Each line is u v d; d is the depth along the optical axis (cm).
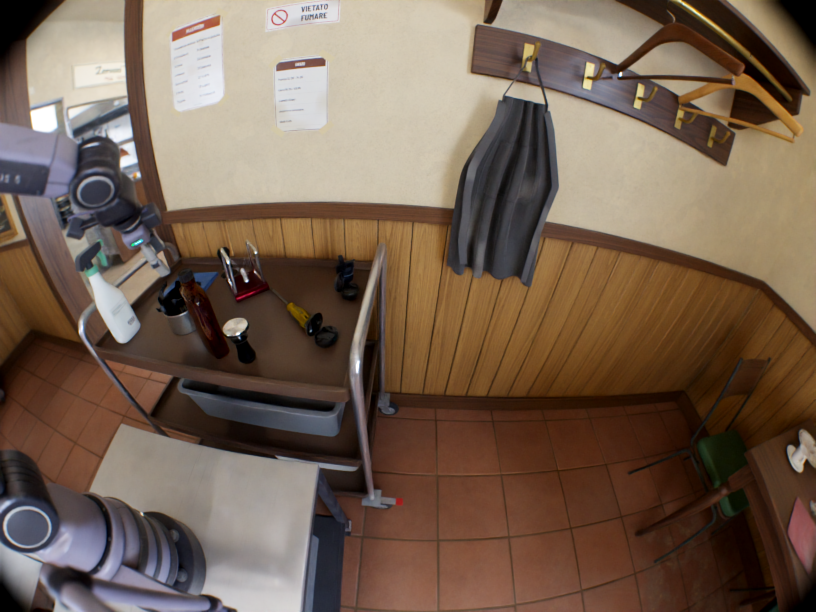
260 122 67.3
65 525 13.4
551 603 72.8
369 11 48.7
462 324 113.6
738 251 81.1
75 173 13.7
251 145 71.5
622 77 48.8
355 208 83.4
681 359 125.9
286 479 51.1
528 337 116.9
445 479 118.9
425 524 102.3
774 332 80.4
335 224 88.9
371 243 92.9
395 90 63.2
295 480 51.2
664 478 110.4
